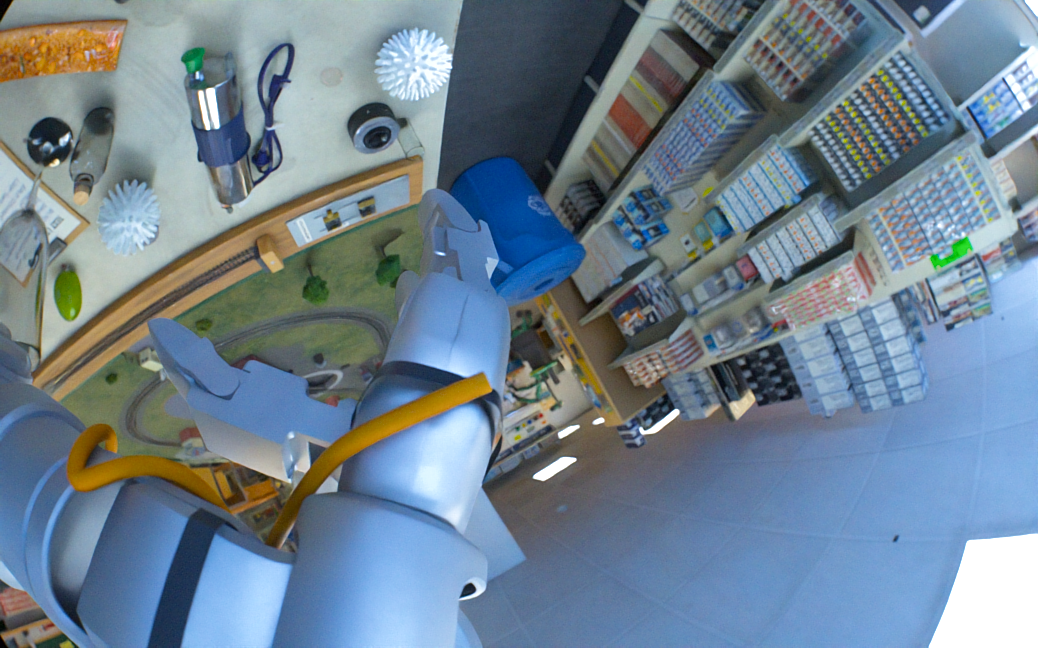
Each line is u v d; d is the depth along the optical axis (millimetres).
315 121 328
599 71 1521
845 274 1078
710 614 1105
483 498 2687
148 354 410
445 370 92
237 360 685
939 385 1198
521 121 1765
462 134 1640
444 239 151
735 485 2010
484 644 1609
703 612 1141
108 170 169
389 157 461
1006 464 489
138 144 182
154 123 181
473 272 135
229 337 587
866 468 1236
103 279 250
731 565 1332
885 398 1282
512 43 1217
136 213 201
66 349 234
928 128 574
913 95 565
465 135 1659
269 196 381
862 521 981
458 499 86
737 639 885
